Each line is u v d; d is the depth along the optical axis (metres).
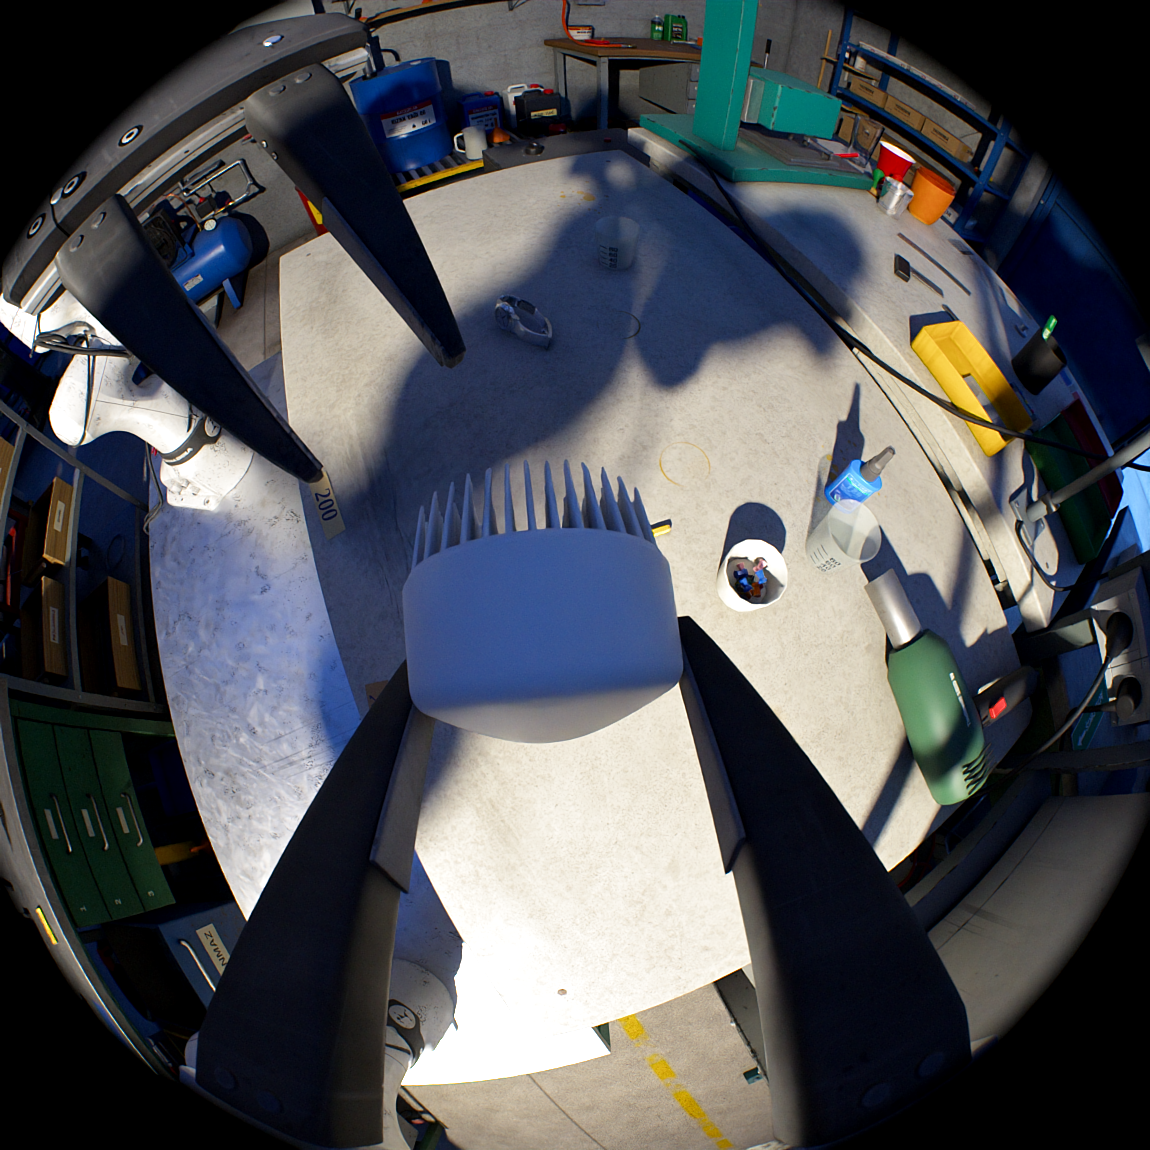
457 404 0.482
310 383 0.507
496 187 0.624
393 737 0.087
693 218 0.579
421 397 0.488
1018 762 0.360
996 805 0.332
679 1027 0.871
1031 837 0.259
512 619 0.076
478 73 1.303
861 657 0.392
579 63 1.368
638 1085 0.792
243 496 0.653
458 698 0.077
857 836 0.054
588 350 0.497
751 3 0.195
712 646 0.100
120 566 1.209
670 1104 0.744
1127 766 0.160
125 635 1.084
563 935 0.335
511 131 1.755
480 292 0.534
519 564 0.078
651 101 1.561
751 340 0.498
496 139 1.535
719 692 0.087
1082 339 0.946
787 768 0.068
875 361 0.470
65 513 0.879
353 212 0.083
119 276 0.056
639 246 0.555
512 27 1.036
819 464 0.449
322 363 0.516
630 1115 0.734
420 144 1.384
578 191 0.608
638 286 0.528
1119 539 0.353
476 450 0.465
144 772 1.114
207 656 0.581
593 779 0.376
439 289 0.100
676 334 0.502
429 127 1.318
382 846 0.067
